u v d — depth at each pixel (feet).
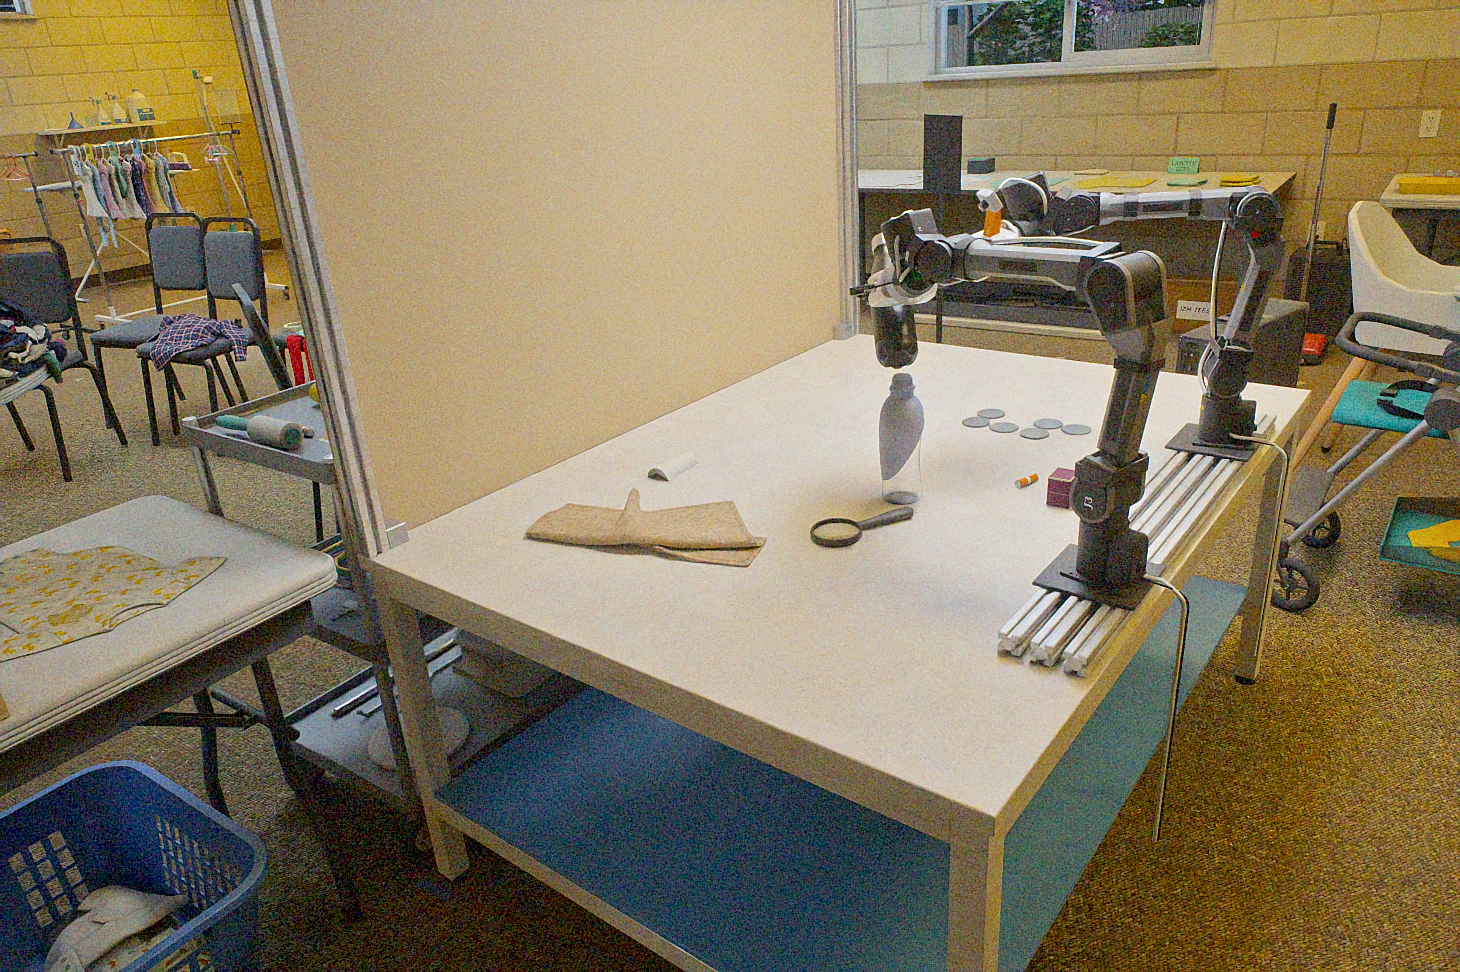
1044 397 7.250
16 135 25.583
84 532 5.964
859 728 3.893
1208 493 5.381
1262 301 5.563
